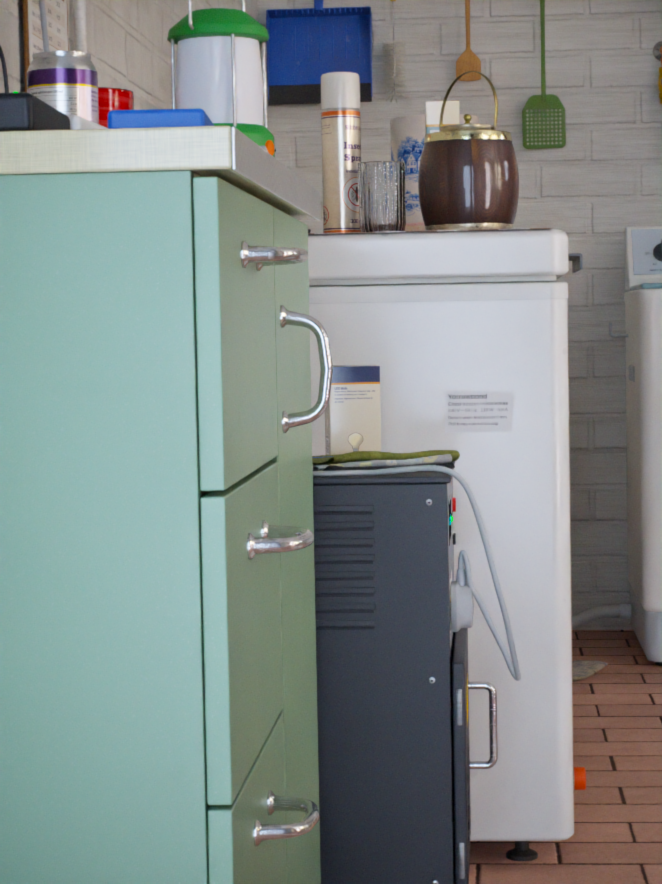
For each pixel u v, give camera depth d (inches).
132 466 54.84
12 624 55.37
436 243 102.51
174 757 55.25
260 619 62.76
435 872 85.04
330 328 103.28
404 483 84.16
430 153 105.82
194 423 54.64
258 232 63.77
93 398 54.81
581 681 158.38
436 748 84.71
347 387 93.28
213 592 54.96
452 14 182.09
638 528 166.96
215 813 55.33
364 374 93.33
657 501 162.63
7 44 86.71
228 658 55.08
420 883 85.12
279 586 68.55
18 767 55.61
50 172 54.37
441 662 84.47
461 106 182.54
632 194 181.84
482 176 104.66
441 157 105.18
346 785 85.10
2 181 54.63
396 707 84.73
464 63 180.46
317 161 183.85
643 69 181.08
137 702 55.24
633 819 114.55
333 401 93.22
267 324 66.00
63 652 55.31
